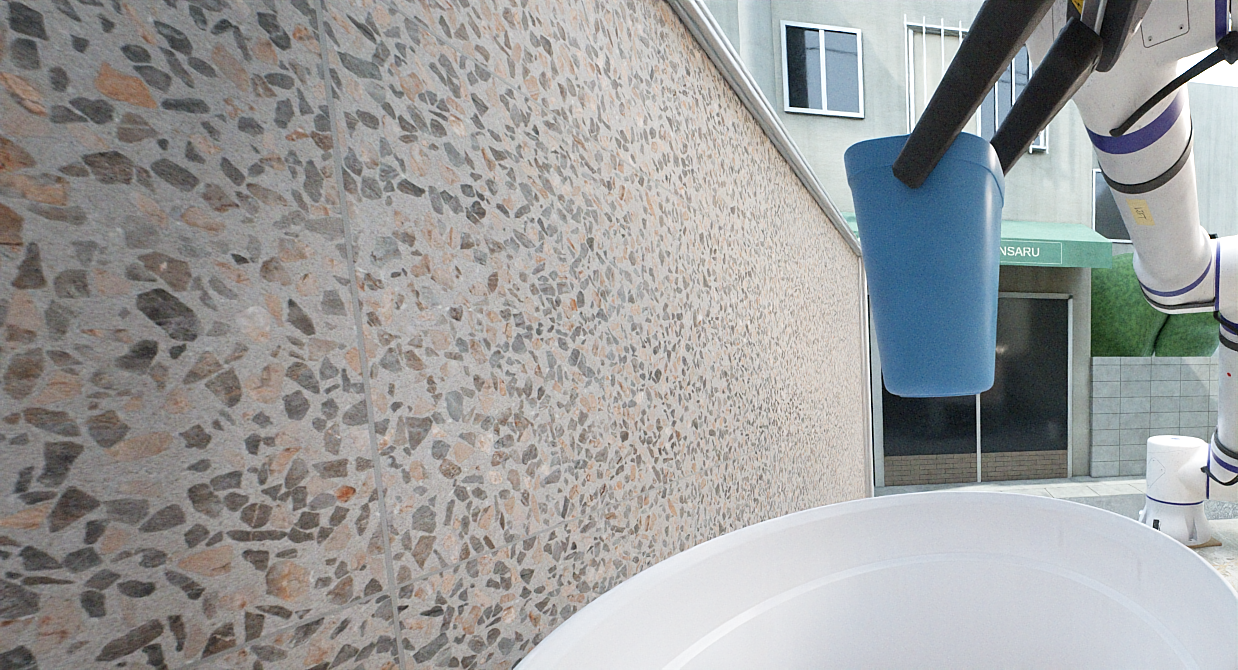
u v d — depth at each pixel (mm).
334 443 164
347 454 167
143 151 126
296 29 156
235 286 142
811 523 332
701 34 407
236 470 141
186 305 132
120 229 122
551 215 256
